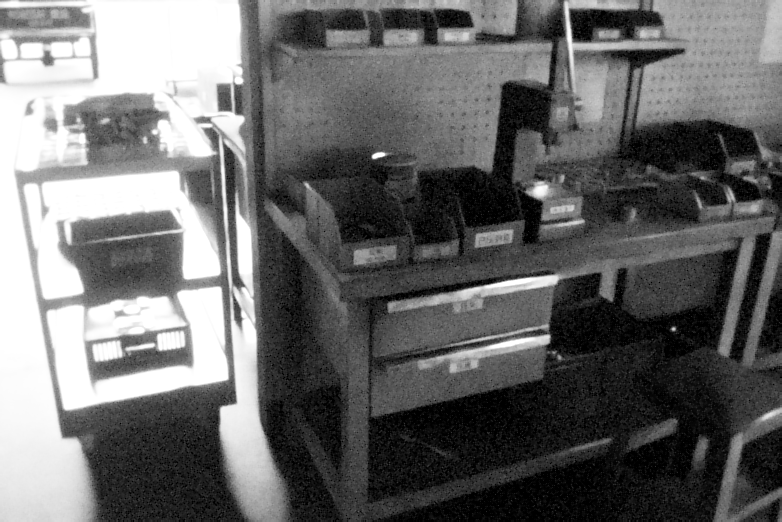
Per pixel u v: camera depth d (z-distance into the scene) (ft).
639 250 5.675
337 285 4.780
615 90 7.443
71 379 7.114
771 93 8.335
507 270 5.227
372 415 5.313
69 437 6.670
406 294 4.990
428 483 6.039
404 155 6.277
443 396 5.517
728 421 5.358
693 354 6.273
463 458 6.353
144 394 6.811
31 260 5.963
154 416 6.936
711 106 8.042
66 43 29.713
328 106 6.301
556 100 5.198
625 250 5.616
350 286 4.759
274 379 7.237
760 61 8.082
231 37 42.455
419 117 6.682
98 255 6.489
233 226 9.362
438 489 5.982
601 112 7.470
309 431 6.742
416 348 5.245
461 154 7.003
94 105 7.331
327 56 5.373
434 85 6.623
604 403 6.992
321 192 5.424
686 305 9.263
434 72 6.576
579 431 6.754
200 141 6.878
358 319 4.977
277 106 6.124
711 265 9.173
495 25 6.641
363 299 4.933
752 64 8.055
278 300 6.930
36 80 27.364
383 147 6.651
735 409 5.506
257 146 6.298
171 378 7.181
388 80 6.430
